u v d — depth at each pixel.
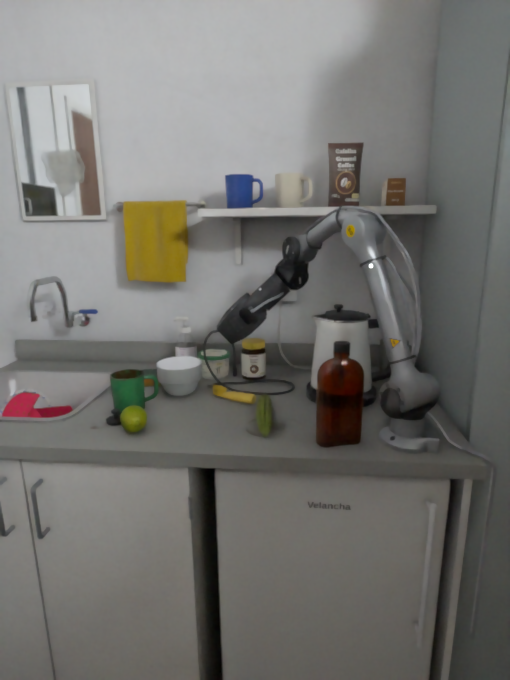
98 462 0.889
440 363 1.110
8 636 1.061
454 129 1.030
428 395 0.861
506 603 1.010
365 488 0.887
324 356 1.075
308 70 1.224
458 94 1.007
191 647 1.012
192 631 1.000
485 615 1.023
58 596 1.015
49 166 1.347
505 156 0.787
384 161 1.261
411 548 0.910
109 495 0.933
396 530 0.903
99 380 1.339
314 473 0.898
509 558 0.981
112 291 1.439
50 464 0.929
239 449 0.876
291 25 1.201
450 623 0.944
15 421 1.015
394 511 0.893
